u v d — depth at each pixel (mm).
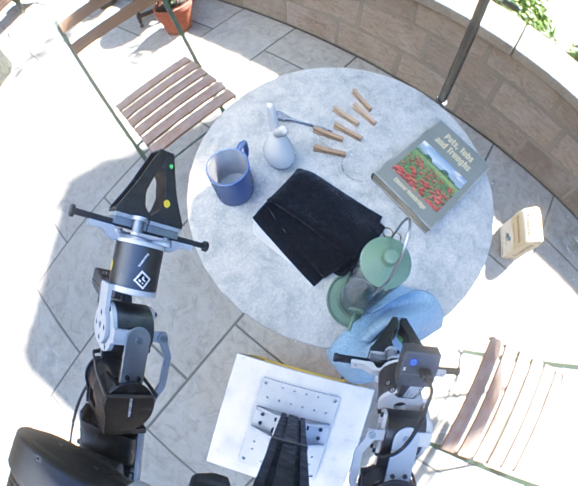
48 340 1306
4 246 1463
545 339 1290
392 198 721
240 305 655
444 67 1471
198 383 1270
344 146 766
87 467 158
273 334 1336
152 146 1092
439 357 331
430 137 743
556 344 1277
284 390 821
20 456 130
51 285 1396
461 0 1165
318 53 1829
